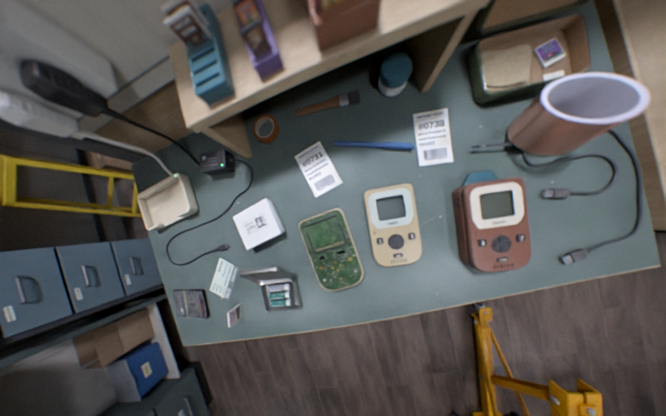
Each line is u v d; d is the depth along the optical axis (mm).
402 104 236
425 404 1006
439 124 228
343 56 144
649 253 195
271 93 163
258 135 266
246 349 1213
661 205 200
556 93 176
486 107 217
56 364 879
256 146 281
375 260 252
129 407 966
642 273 763
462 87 221
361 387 1073
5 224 839
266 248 290
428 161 235
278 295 275
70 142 249
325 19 119
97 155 1138
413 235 237
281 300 279
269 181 281
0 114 144
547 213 213
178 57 169
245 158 286
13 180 630
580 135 154
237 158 289
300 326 289
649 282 760
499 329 902
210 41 144
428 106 231
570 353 844
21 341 800
